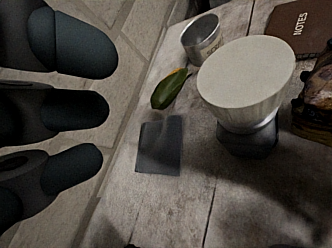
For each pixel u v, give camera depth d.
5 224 0.051
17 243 0.270
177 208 0.268
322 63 0.124
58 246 0.329
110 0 0.360
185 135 0.319
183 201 0.267
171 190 0.288
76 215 0.355
